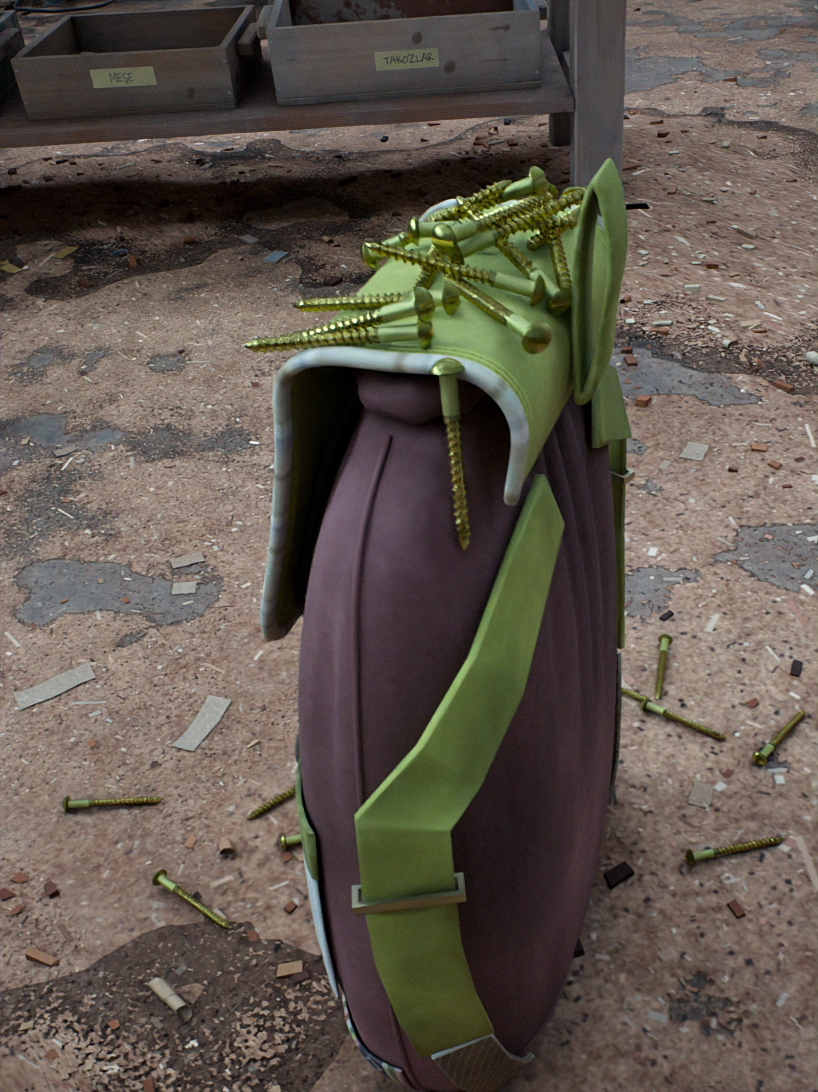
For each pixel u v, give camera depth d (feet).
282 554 1.597
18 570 3.563
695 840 2.618
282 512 1.531
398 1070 1.962
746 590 3.324
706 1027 2.254
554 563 1.574
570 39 5.166
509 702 1.484
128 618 3.350
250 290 5.180
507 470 1.487
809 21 8.687
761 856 2.574
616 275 1.443
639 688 3.021
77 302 5.161
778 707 2.943
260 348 1.374
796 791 2.719
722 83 7.471
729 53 8.056
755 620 3.217
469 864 1.648
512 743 1.621
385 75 5.236
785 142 6.425
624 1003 2.303
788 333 4.569
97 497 3.873
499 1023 1.948
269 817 2.729
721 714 2.932
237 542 3.629
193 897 2.519
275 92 5.472
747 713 2.931
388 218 5.772
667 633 3.190
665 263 5.117
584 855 2.138
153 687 3.109
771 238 5.301
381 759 1.483
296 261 5.424
